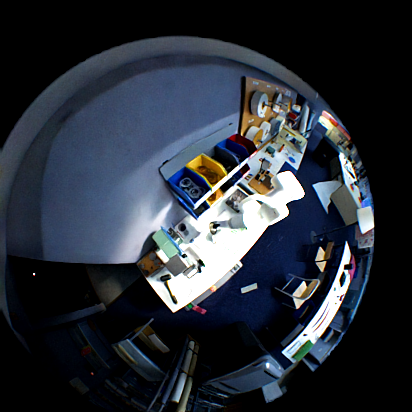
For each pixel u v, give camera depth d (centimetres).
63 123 8.2
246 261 158.5
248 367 34.3
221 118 38.7
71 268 248.3
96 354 86.9
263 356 36.0
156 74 9.7
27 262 148.0
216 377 39.0
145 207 62.0
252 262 155.2
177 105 24.2
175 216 97.3
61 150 13.5
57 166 15.6
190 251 101.2
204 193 53.2
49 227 23.7
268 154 99.2
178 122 31.6
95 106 10.9
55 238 28.4
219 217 102.1
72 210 29.6
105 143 22.8
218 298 154.9
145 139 31.0
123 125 21.7
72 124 10.5
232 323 134.8
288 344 42.2
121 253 79.1
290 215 149.8
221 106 31.0
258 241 160.2
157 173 48.8
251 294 141.5
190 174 54.8
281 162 91.7
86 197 31.6
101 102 10.9
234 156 47.8
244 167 73.4
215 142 51.4
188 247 102.6
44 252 25.2
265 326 112.8
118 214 50.8
